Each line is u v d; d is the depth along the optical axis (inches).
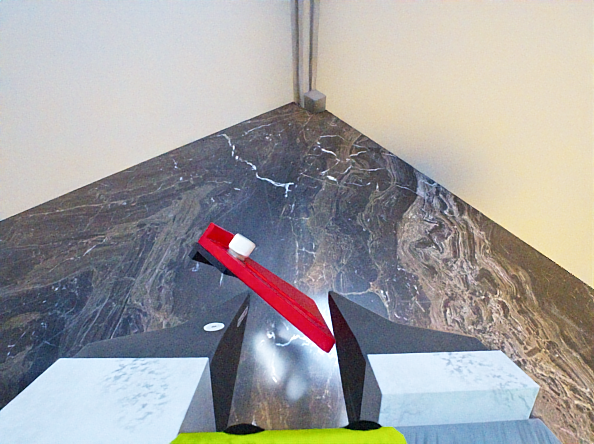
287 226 14.82
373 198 16.10
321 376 10.25
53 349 10.87
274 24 17.72
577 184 10.88
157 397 1.97
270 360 10.61
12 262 13.47
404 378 2.20
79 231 14.70
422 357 2.44
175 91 16.65
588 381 9.99
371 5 14.35
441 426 2.15
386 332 3.01
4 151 13.26
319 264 13.31
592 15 8.26
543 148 11.24
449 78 12.99
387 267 13.18
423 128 15.67
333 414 9.49
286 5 17.35
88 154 15.89
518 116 11.41
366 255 13.62
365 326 3.19
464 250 13.75
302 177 17.30
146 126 16.97
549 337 11.02
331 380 10.16
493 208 14.57
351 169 17.76
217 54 16.74
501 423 2.18
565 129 10.31
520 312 11.70
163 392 2.02
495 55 10.97
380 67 15.94
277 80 20.91
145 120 16.68
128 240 14.30
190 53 15.72
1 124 12.51
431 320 11.54
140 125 16.69
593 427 9.10
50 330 11.35
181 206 15.81
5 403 9.67
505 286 12.48
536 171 11.91
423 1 12.15
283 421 9.37
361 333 2.98
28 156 14.05
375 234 14.43
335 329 4.12
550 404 9.56
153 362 2.31
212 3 14.70
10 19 10.55
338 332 3.87
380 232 14.51
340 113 21.22
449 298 12.15
